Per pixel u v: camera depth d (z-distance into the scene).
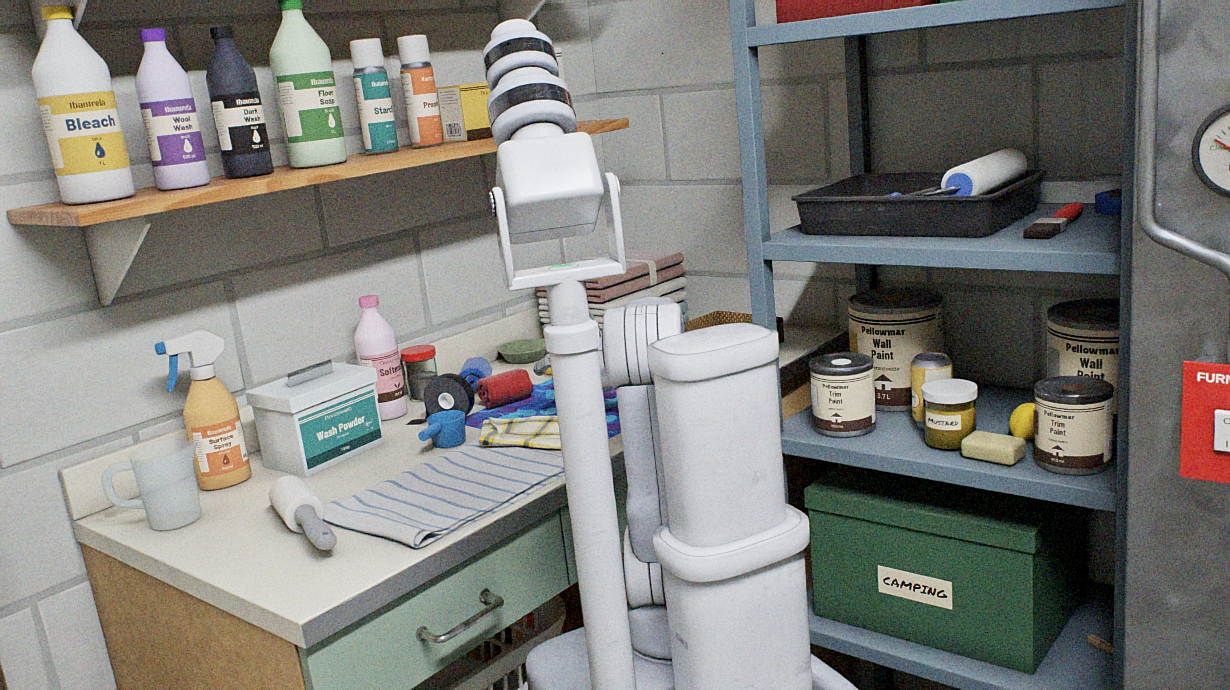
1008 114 1.808
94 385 1.570
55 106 1.357
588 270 1.077
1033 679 1.656
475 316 2.149
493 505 1.420
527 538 1.462
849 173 2.029
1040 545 1.624
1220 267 1.063
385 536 1.361
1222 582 1.175
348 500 1.478
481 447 1.648
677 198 2.310
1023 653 1.667
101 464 1.568
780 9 1.641
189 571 1.336
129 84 1.572
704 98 2.197
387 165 1.663
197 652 1.393
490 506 1.416
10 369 1.479
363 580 1.259
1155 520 1.204
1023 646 1.664
